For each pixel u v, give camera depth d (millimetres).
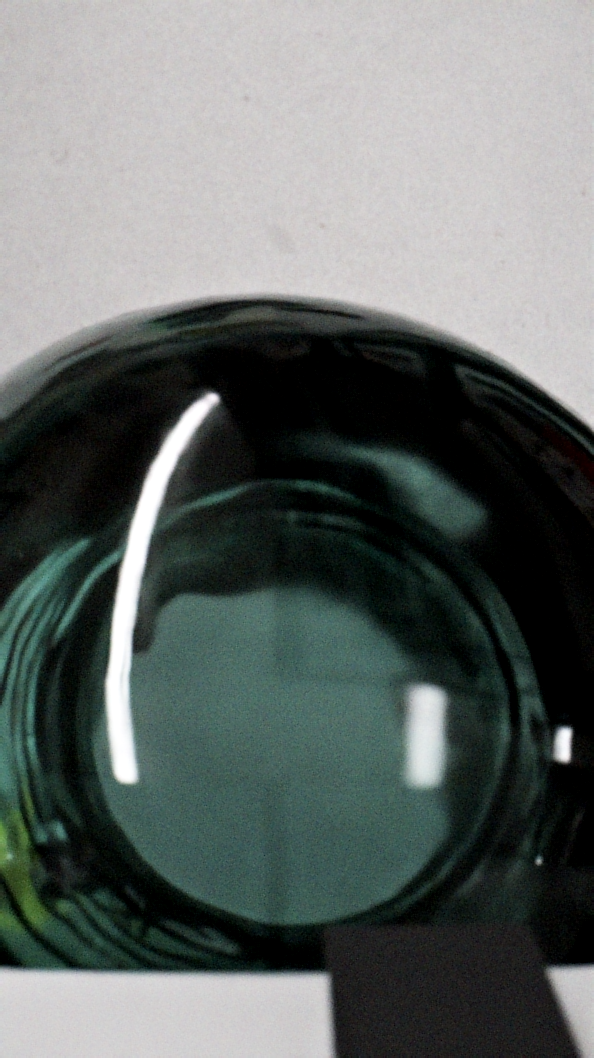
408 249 475
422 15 506
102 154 452
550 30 520
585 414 475
